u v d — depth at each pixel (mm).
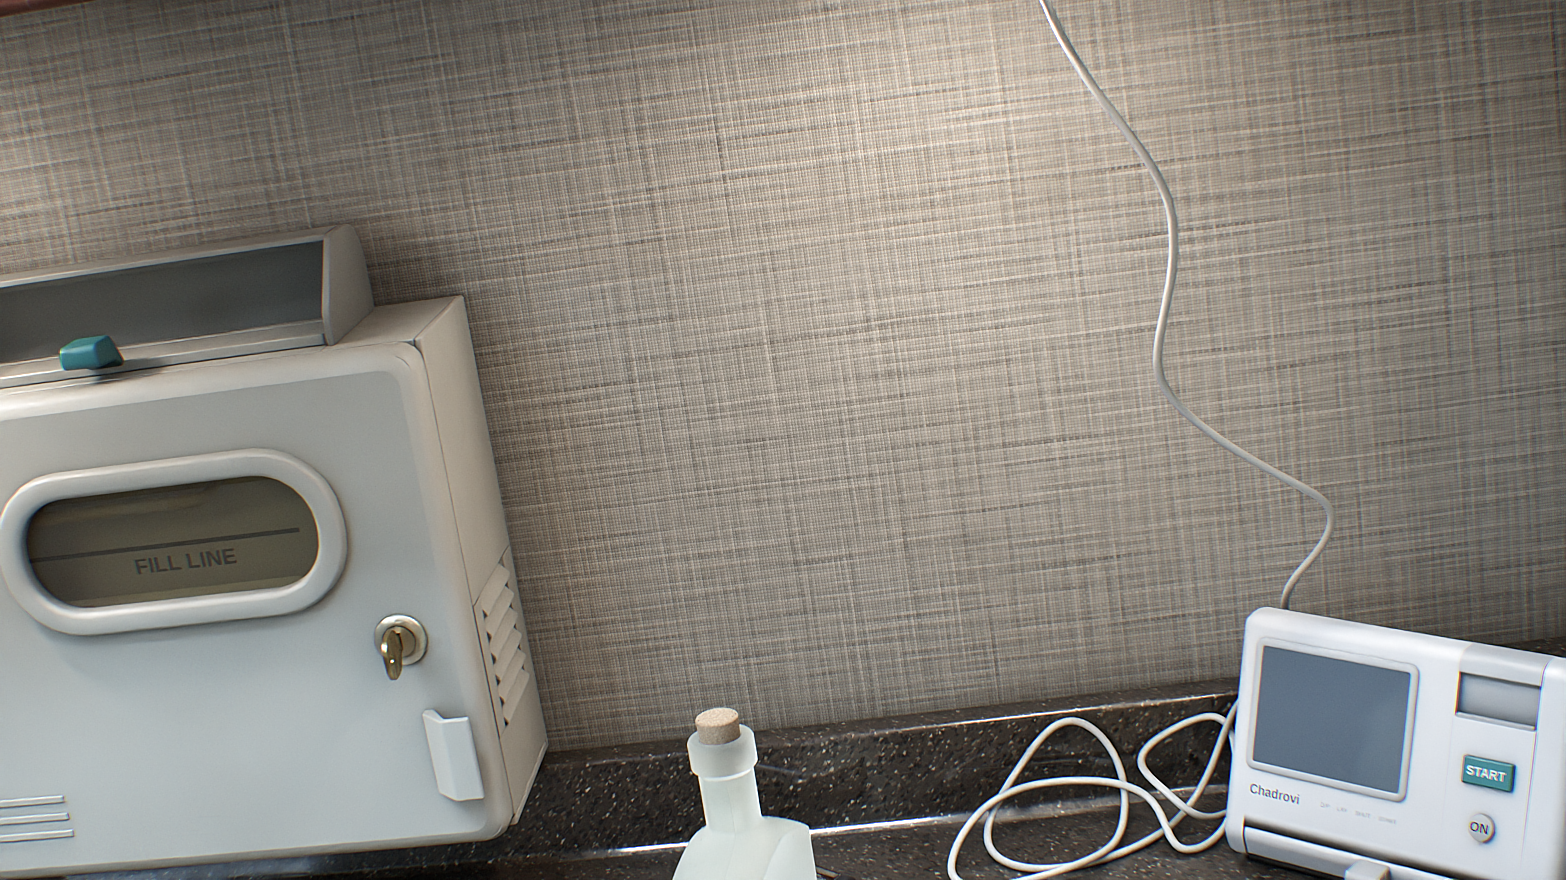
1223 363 1070
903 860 1091
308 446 983
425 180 1068
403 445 980
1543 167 1032
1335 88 1028
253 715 1024
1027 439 1088
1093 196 1051
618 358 1089
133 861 1052
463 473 1036
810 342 1080
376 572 999
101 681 1024
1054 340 1072
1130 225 1054
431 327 1009
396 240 1078
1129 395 1078
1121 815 1082
